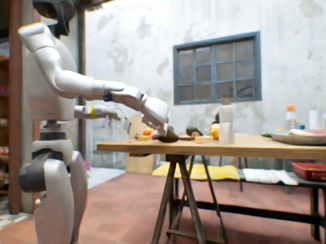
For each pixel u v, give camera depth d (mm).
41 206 516
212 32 2954
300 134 569
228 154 519
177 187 1590
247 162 2749
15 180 1689
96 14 3746
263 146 507
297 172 1258
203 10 3009
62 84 477
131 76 3446
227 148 521
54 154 610
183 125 3091
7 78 2219
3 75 2179
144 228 1422
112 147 651
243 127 2776
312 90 2491
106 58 3645
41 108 594
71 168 742
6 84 2207
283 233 1333
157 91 3262
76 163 751
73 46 2183
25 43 501
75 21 2221
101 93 504
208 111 2955
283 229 1385
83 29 2239
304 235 1306
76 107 808
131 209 1760
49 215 516
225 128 599
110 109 774
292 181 1136
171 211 1409
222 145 549
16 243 1253
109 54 3622
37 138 1719
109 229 1414
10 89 1725
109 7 3640
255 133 2719
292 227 1411
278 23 2641
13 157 1680
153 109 533
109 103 3604
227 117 604
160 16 3266
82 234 1351
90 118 831
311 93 2494
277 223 1472
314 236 1258
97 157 3680
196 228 599
